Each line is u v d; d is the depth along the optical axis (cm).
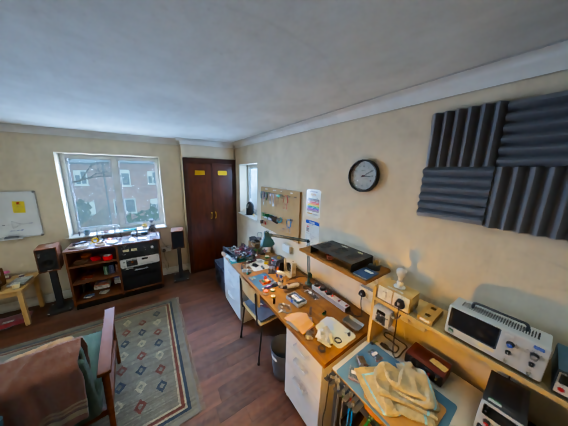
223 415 148.9
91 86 119.1
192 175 329.6
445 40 72.6
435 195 111.9
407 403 93.2
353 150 157.1
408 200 126.8
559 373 67.2
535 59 78.2
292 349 145.8
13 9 60.7
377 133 139.6
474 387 103.8
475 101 96.6
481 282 101.0
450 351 114.9
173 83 114.3
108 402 126.6
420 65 90.0
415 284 127.9
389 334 139.0
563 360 71.1
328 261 151.9
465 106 99.8
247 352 202.8
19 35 72.9
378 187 142.8
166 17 64.5
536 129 80.6
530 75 81.3
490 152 91.0
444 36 70.5
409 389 98.5
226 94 129.7
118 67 96.7
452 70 93.3
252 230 332.4
